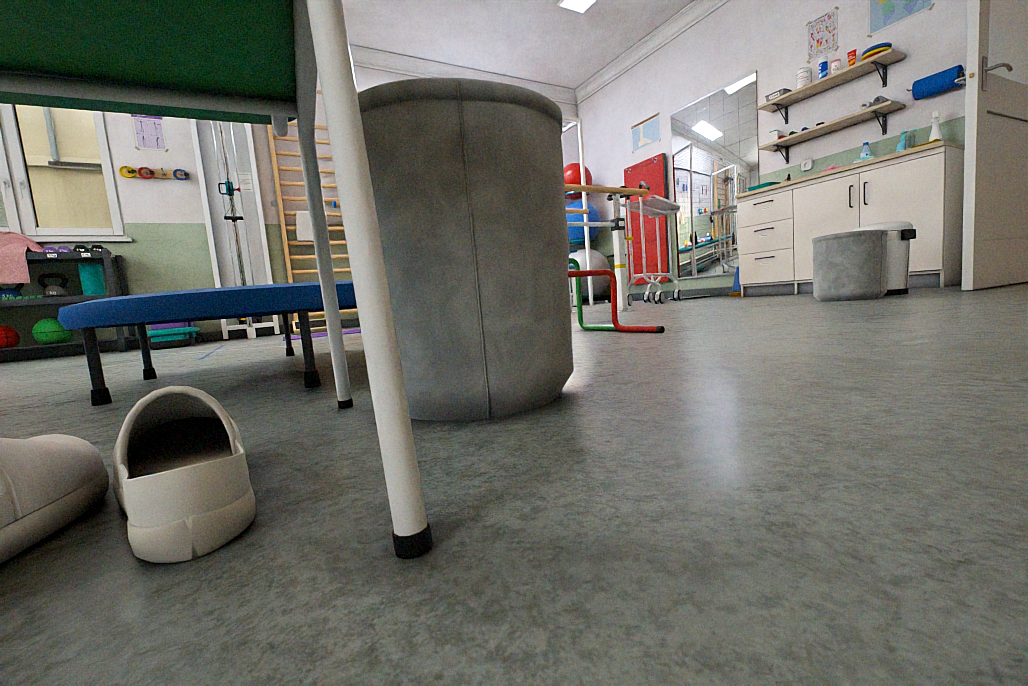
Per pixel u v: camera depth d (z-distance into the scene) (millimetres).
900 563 226
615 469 375
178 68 436
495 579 241
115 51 401
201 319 1564
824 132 3444
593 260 5379
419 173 517
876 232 2108
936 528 253
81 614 241
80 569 288
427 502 342
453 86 507
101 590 262
